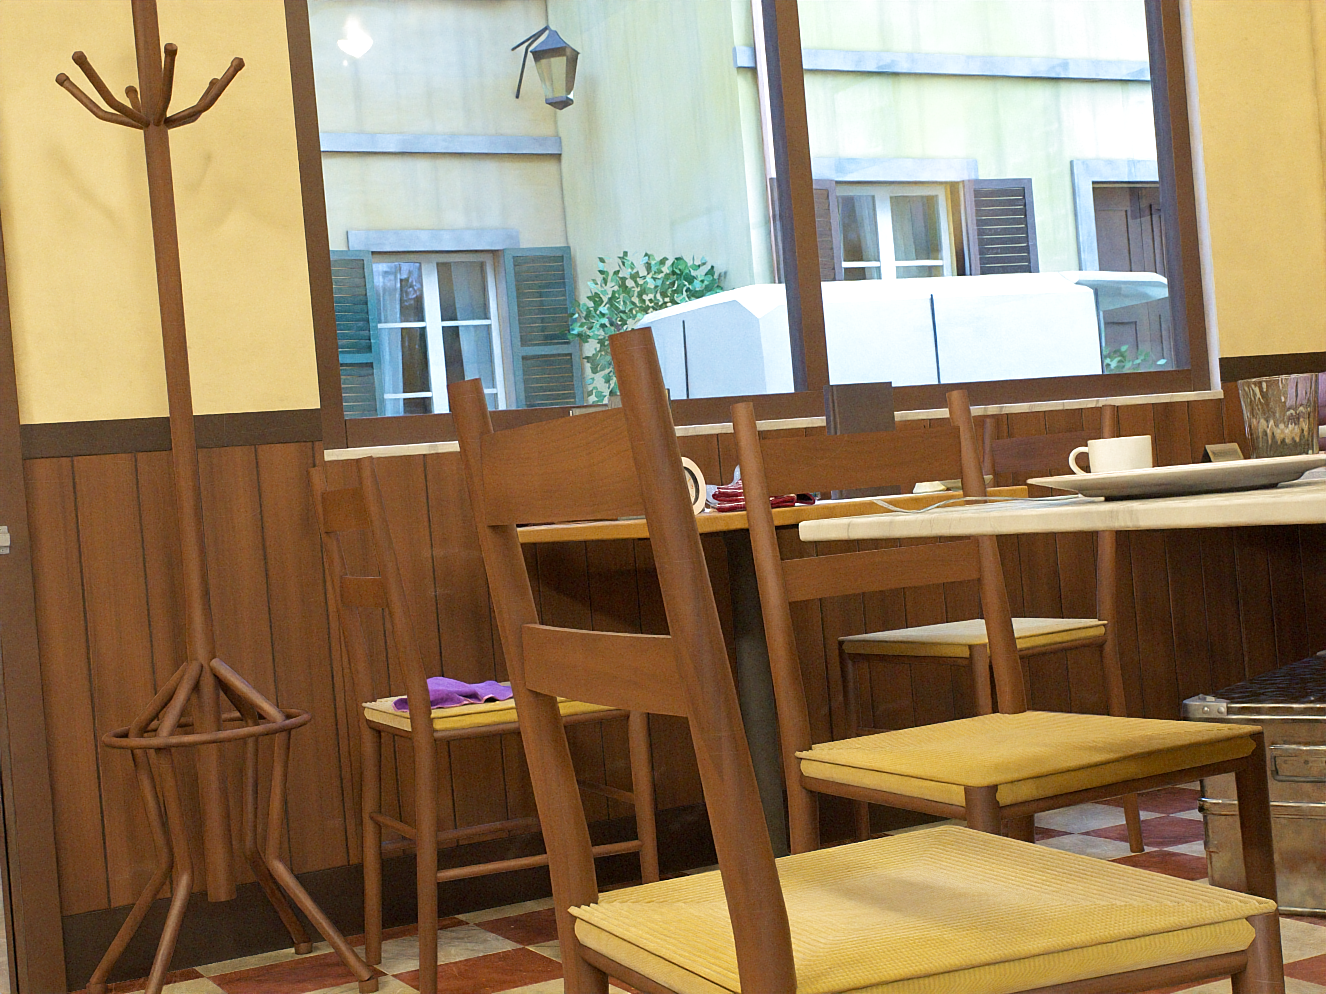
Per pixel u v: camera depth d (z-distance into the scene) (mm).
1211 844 3167
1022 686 2401
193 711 3169
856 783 2105
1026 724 2295
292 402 3519
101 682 3338
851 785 2119
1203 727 2144
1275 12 4747
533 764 1474
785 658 2230
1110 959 1250
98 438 3352
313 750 3512
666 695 1205
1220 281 4627
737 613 3447
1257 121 4705
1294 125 4764
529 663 1448
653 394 1147
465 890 3641
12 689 3252
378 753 3297
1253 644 4630
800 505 3254
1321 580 4746
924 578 2384
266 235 3509
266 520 3488
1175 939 1268
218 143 3474
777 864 1571
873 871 1519
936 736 2262
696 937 1339
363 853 3298
